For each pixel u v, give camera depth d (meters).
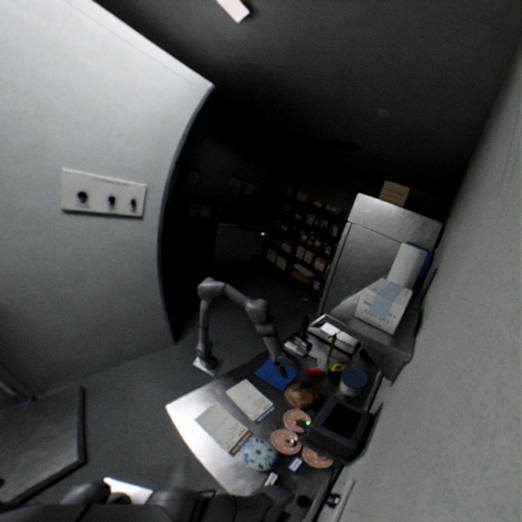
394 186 1.496
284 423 0.360
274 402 0.436
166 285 0.860
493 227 0.215
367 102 1.095
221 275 2.036
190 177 1.407
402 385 0.304
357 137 1.803
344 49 0.548
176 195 1.216
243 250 2.748
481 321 0.141
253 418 0.289
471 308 0.179
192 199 1.521
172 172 0.417
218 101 0.940
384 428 0.220
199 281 1.515
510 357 0.079
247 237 2.766
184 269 1.393
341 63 0.678
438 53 0.498
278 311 2.184
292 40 0.399
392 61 0.627
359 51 0.566
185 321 0.831
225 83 0.632
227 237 2.279
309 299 2.958
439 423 0.098
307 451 0.254
